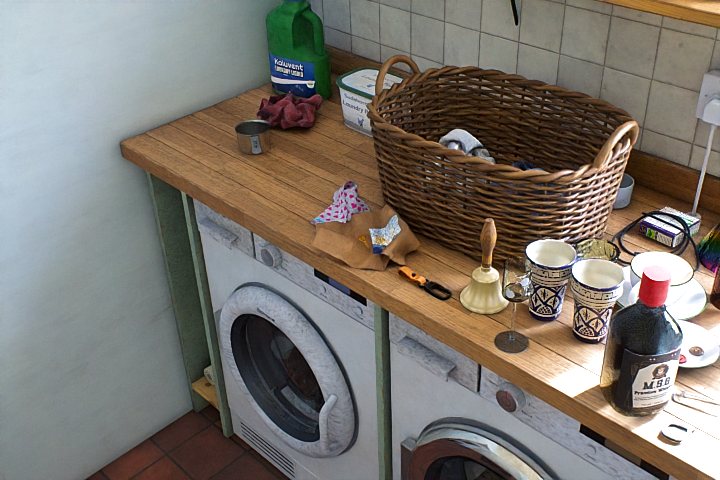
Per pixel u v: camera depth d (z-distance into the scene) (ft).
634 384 3.779
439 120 5.770
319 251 5.134
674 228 5.033
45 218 6.255
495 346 4.359
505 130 5.644
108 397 7.373
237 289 6.594
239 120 6.700
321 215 5.443
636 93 5.418
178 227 7.109
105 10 5.972
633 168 5.623
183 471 7.576
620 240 5.096
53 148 6.086
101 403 7.341
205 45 6.698
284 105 6.572
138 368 7.497
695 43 5.004
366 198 5.635
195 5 6.491
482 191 4.633
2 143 5.798
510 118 5.592
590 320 4.253
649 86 5.332
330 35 7.298
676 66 5.148
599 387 4.088
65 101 6.014
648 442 3.803
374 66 7.006
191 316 7.618
